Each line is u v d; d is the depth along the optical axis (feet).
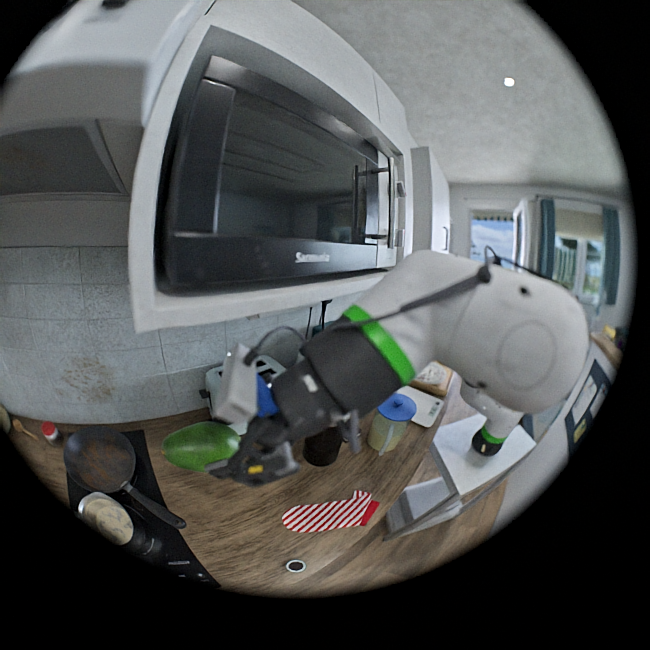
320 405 0.460
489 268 0.363
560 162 2.400
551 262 4.401
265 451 0.459
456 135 4.543
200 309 0.502
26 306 0.551
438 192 3.475
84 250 0.989
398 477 0.860
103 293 1.112
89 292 1.025
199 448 0.432
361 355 0.468
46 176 0.397
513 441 0.715
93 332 1.028
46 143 0.214
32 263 0.625
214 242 0.555
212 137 0.508
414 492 1.383
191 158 0.479
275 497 0.779
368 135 1.204
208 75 0.450
